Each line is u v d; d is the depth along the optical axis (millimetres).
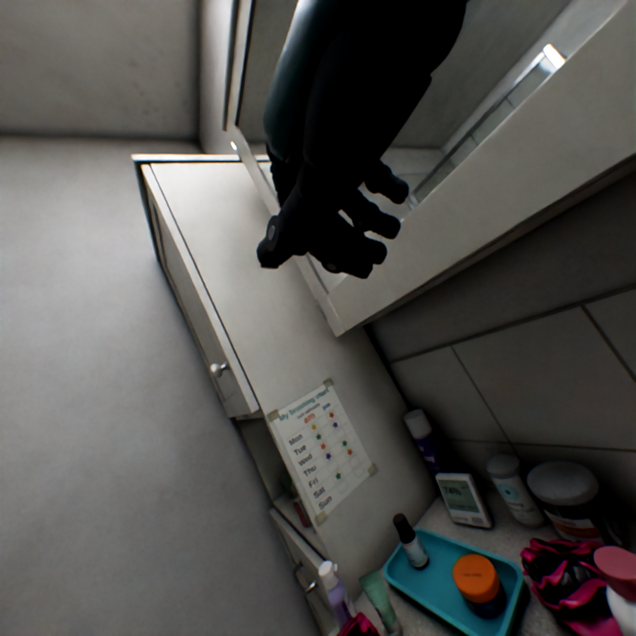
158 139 1166
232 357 519
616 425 345
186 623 659
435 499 584
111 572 639
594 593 264
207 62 926
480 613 333
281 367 551
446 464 550
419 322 557
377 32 59
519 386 427
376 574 379
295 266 665
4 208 829
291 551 736
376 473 550
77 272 846
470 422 527
